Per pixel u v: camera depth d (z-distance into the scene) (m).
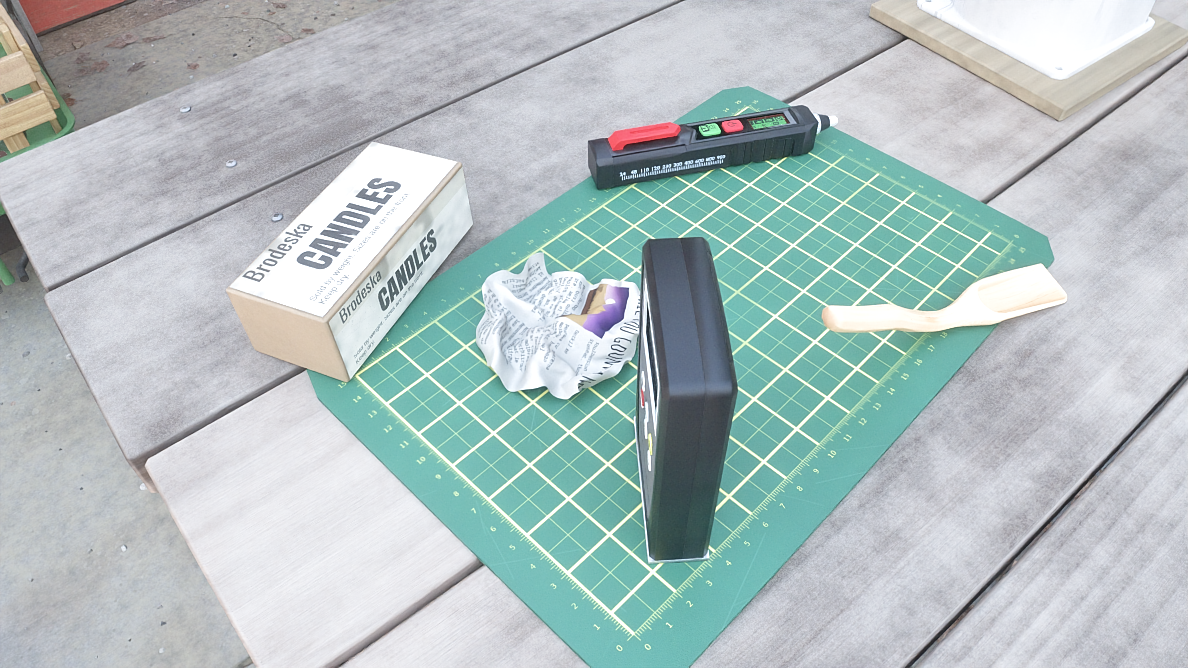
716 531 0.381
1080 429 0.416
